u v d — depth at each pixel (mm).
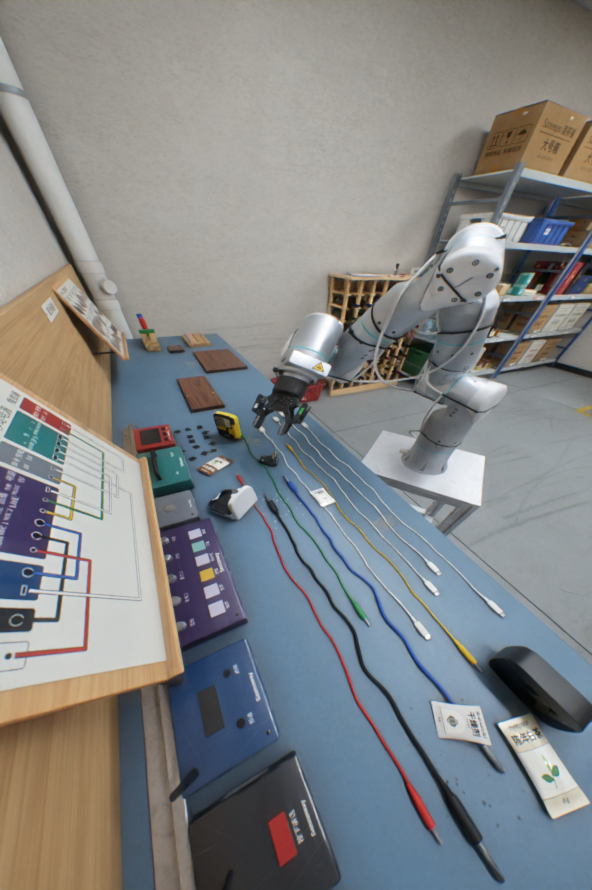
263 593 503
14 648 202
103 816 280
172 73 1201
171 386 1200
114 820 291
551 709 354
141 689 387
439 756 349
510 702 394
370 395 2806
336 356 737
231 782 325
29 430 362
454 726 363
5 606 213
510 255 2687
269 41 1242
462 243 447
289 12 1208
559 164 1811
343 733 362
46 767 241
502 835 303
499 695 400
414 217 2059
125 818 302
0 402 350
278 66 1302
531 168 1748
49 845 219
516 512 1598
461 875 283
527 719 375
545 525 1529
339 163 1653
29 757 230
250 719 344
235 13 1158
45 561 265
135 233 1519
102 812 280
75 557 297
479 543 1415
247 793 300
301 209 1743
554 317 2999
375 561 565
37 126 1107
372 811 313
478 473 978
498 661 407
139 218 1483
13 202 888
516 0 1457
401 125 1641
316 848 275
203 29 1155
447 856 291
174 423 958
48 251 1100
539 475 1881
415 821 308
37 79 1089
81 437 459
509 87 1717
